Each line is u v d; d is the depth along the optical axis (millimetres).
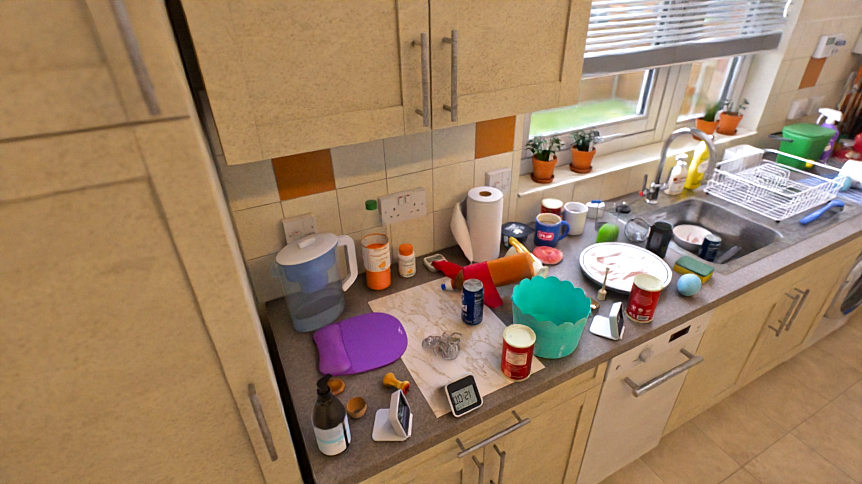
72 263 522
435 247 1502
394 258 1441
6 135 436
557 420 1247
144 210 532
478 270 1257
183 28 907
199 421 711
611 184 1788
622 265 1393
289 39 726
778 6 1903
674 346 1370
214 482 787
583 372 1094
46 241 499
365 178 1259
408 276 1379
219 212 566
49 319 538
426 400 988
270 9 694
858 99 2350
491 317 1218
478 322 1182
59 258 513
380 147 1236
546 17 932
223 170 1070
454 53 817
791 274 1564
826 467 1768
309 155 1152
